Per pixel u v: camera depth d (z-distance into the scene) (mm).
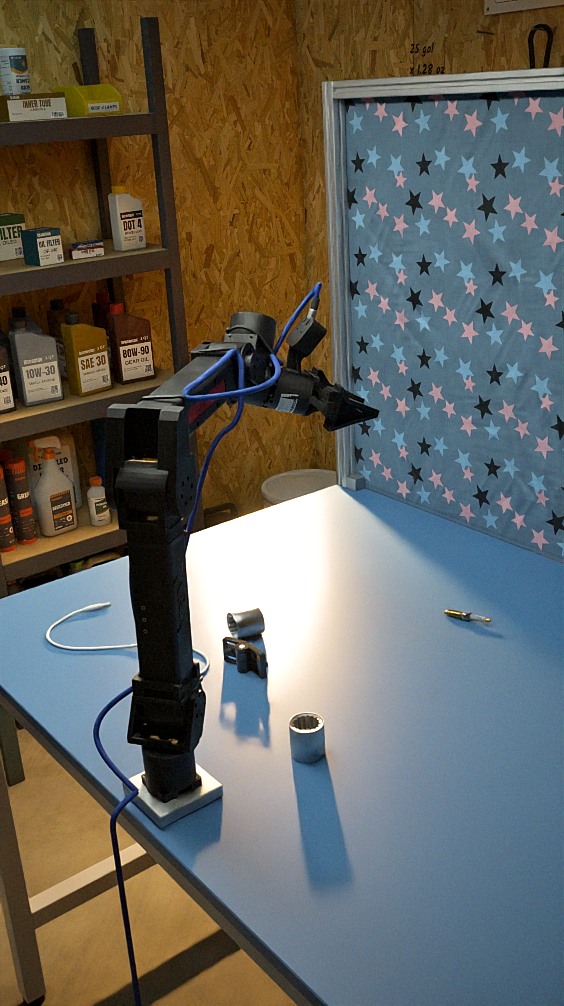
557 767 1245
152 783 1200
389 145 1817
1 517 2733
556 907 1036
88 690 1464
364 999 945
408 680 1444
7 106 2434
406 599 1670
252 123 3240
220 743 1328
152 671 1171
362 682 1445
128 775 1276
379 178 1859
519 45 2594
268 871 1106
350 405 1377
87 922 2183
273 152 3316
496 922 1022
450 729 1330
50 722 1394
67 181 2926
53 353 2687
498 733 1316
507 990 945
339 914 1043
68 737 1359
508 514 1834
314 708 1391
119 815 1270
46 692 1465
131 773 1279
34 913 1918
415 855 1117
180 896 2239
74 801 2562
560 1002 930
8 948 2127
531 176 1595
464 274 1760
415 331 1894
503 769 1247
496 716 1351
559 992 940
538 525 1784
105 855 2373
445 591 1688
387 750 1295
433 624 1588
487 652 1502
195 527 3041
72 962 2084
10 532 2764
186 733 1177
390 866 1103
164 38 2985
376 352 1996
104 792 1261
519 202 1627
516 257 1662
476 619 1578
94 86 2707
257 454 3619
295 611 1652
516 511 1816
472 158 1678
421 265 1835
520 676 1438
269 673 1481
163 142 2638
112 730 1368
